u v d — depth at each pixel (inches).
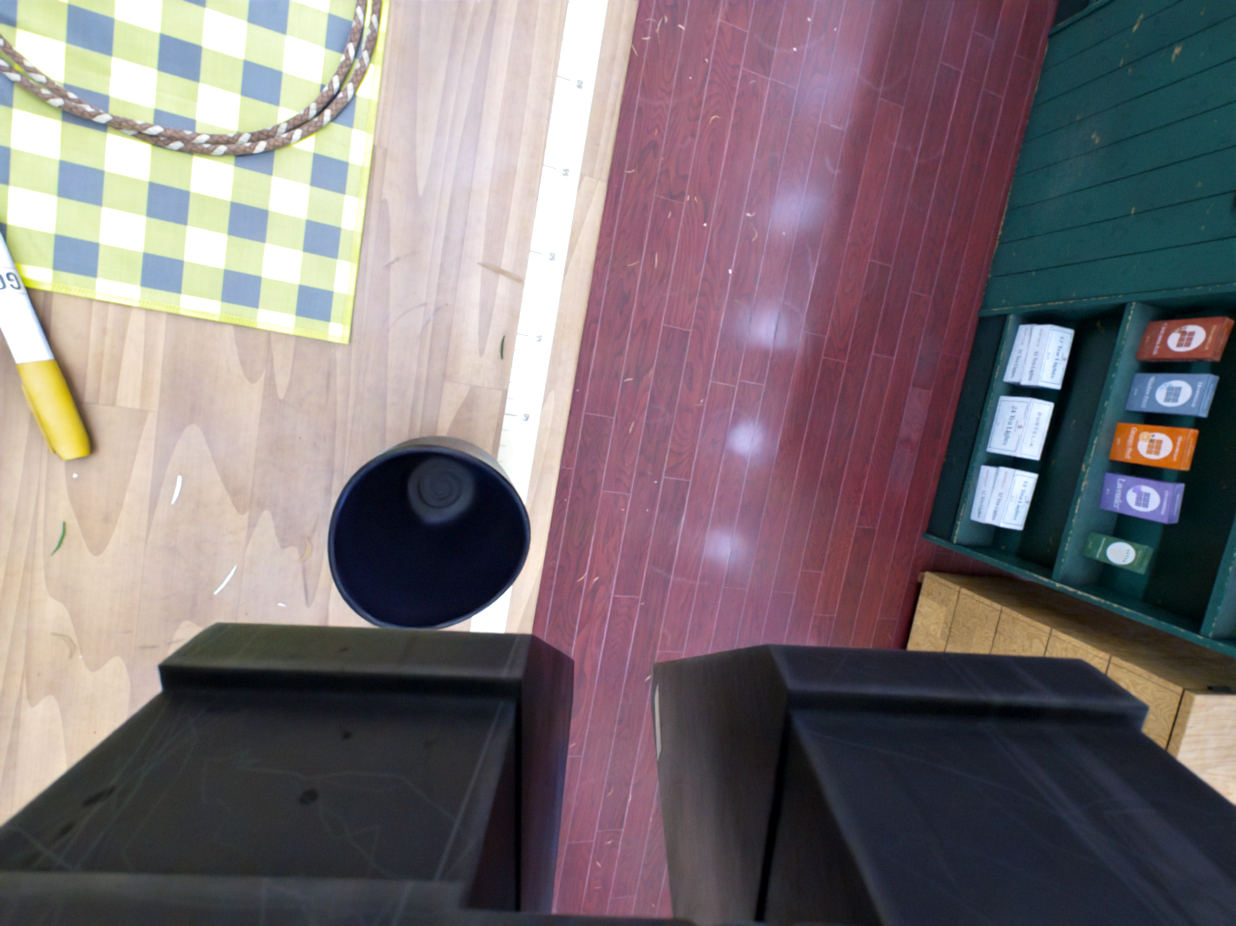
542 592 50.88
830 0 50.18
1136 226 47.12
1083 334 54.56
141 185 10.02
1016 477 55.09
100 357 10.27
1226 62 43.10
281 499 11.49
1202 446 44.84
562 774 3.61
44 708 10.87
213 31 9.99
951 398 61.15
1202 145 43.68
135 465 10.68
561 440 13.03
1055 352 54.03
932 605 60.76
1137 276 46.49
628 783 56.69
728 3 47.61
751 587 57.39
